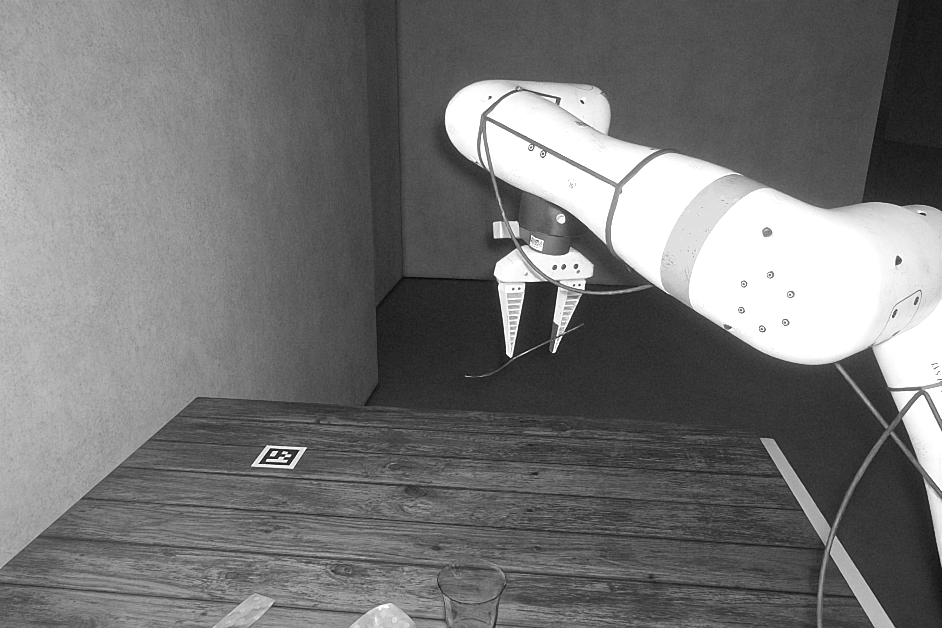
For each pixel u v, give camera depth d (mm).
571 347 4192
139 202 1494
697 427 1544
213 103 1790
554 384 3662
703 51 4905
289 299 2365
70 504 1321
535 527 1186
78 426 1333
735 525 1196
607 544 1143
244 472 1349
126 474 1339
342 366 3000
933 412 622
